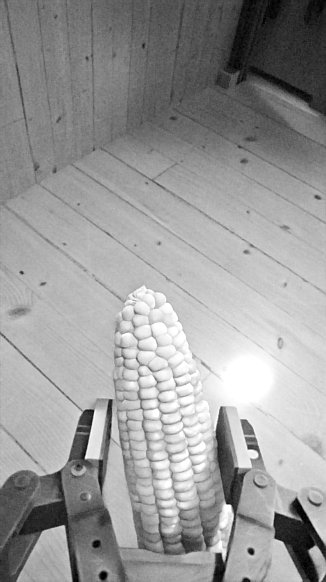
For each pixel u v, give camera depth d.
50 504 0.131
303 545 0.136
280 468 0.448
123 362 0.166
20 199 0.649
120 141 0.769
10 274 0.561
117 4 0.578
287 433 0.472
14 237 0.601
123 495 0.415
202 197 0.700
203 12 0.746
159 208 0.672
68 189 0.675
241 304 0.575
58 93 0.594
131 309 0.167
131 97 0.733
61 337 0.513
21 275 0.562
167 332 0.167
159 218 0.658
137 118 0.787
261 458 0.156
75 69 0.591
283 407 0.491
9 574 0.118
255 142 0.818
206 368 0.511
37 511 0.131
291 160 0.796
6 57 0.494
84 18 0.548
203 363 0.514
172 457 0.160
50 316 0.529
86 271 0.579
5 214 0.626
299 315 0.575
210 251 0.628
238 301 0.578
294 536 0.136
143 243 0.622
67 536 0.135
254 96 0.930
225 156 0.778
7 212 0.629
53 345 0.506
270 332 0.553
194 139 0.800
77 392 0.474
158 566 0.111
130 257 0.603
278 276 0.614
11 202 0.643
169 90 0.814
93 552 0.107
